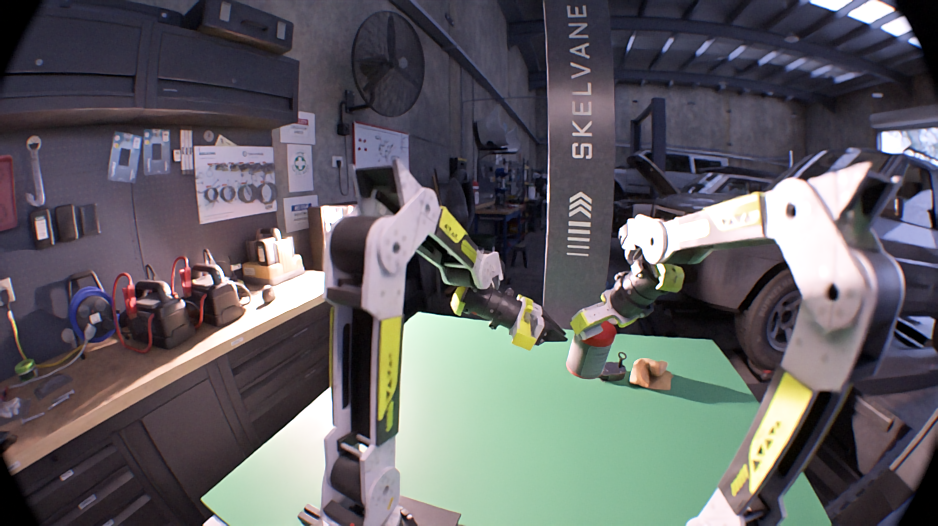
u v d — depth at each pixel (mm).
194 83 845
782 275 1442
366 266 257
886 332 91
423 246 442
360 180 298
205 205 1166
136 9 512
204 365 751
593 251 1062
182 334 773
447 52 3685
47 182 471
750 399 560
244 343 907
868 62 3428
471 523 385
